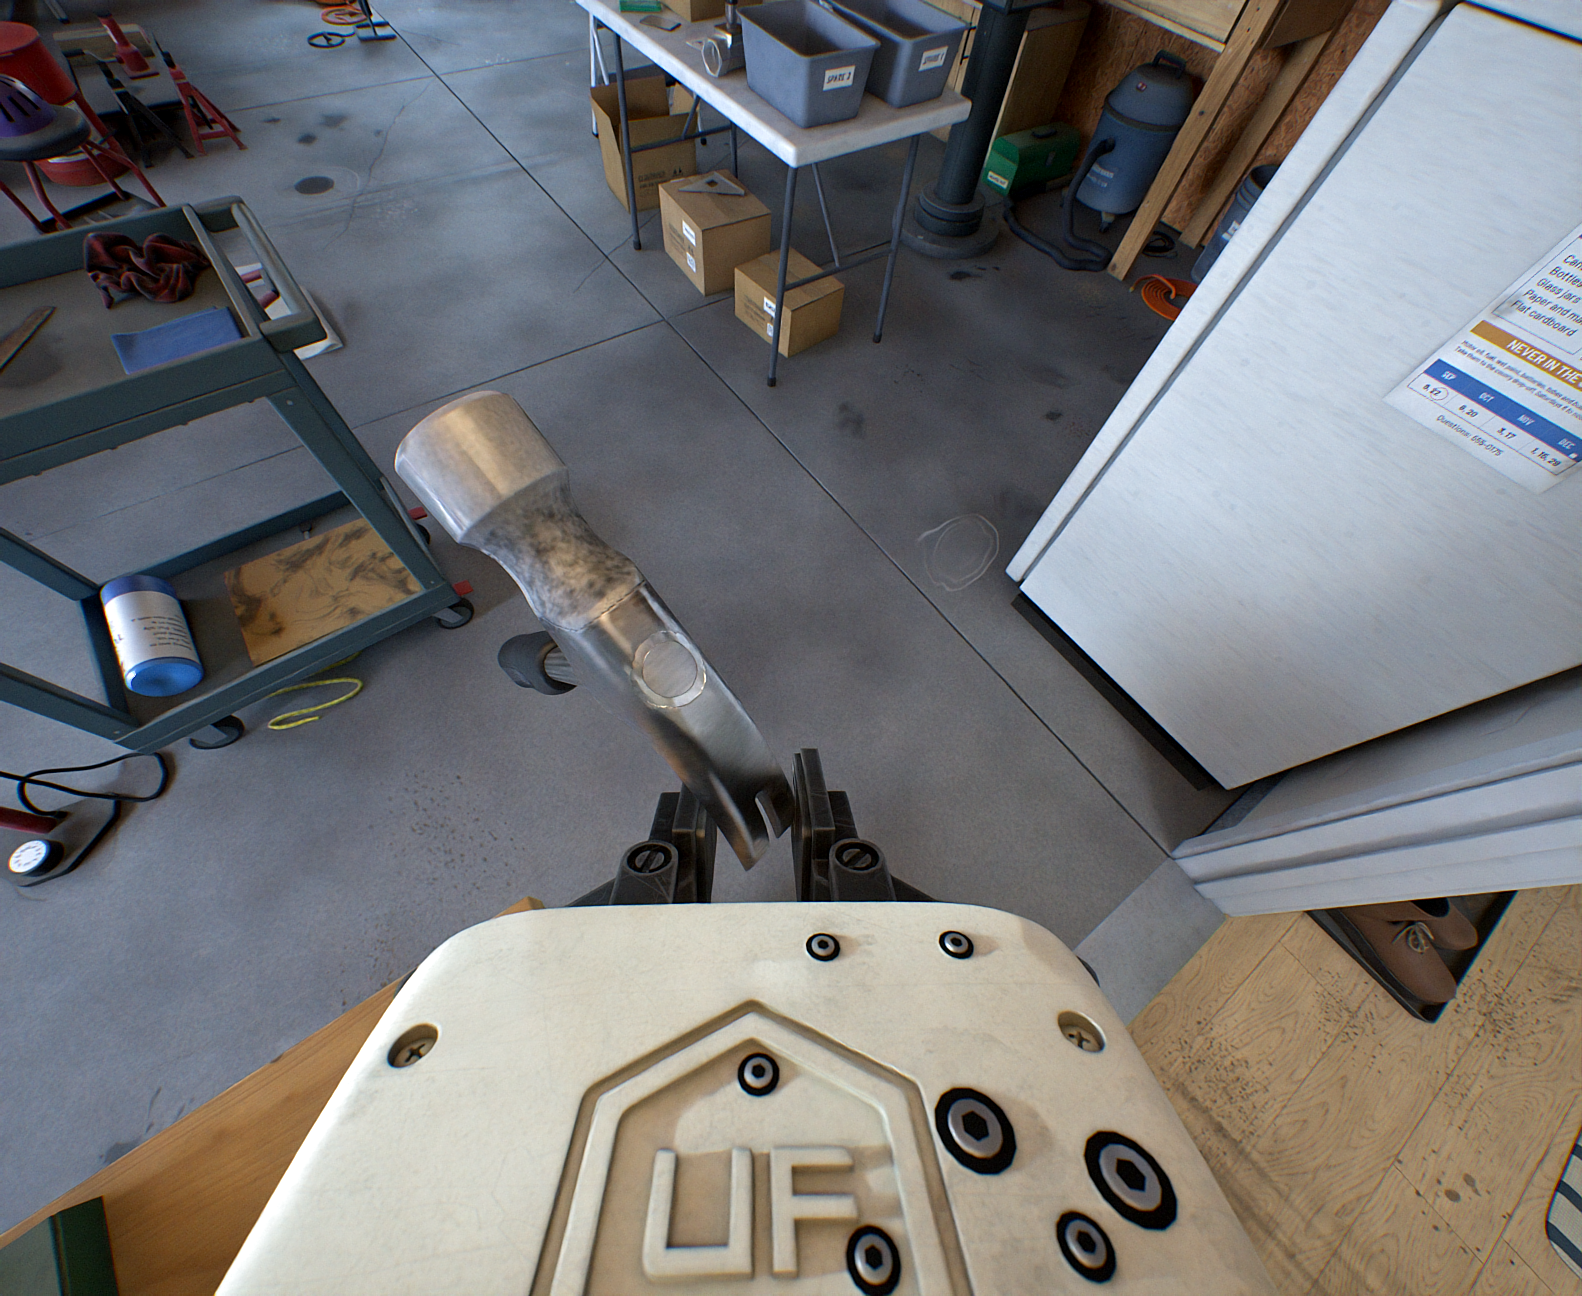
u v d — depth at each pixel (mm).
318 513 1487
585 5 1833
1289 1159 1138
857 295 2403
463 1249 52
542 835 1339
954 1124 61
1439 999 1220
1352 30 2090
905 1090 66
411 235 2419
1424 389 804
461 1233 53
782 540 1781
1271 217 849
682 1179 57
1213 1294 51
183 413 843
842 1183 57
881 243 2600
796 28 1521
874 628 1653
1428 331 777
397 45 3268
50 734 1382
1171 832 1427
